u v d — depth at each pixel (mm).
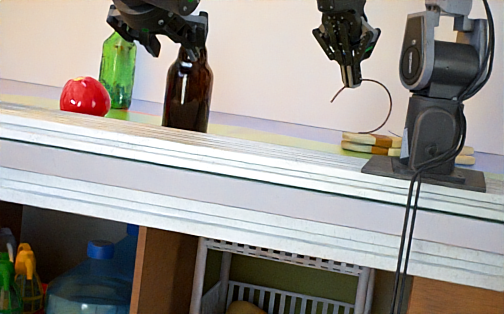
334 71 1707
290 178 1045
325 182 1036
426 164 991
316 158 1084
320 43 1424
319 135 1592
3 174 1123
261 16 1724
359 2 1347
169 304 2221
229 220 1076
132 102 1730
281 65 1728
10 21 1840
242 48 1740
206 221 1082
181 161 1072
